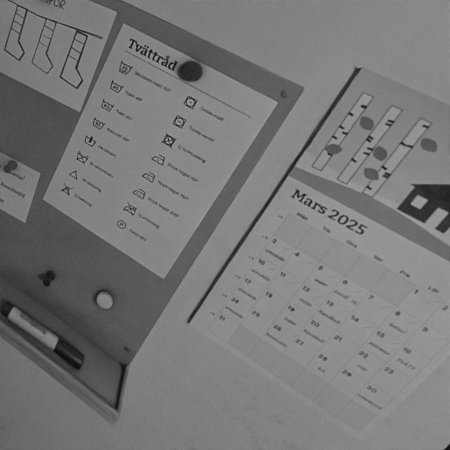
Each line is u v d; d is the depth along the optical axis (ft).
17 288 1.707
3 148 1.592
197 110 1.290
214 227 1.346
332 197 1.221
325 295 1.284
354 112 1.157
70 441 1.818
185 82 1.287
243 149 1.262
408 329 1.219
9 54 1.498
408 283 1.194
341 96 1.176
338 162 1.196
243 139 1.256
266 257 1.327
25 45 1.467
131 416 1.672
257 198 1.319
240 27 1.238
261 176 1.301
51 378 1.791
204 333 1.461
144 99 1.346
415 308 1.201
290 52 1.202
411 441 1.295
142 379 1.618
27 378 1.843
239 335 1.414
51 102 1.475
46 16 1.415
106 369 1.541
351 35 1.138
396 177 1.152
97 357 1.571
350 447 1.369
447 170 1.107
